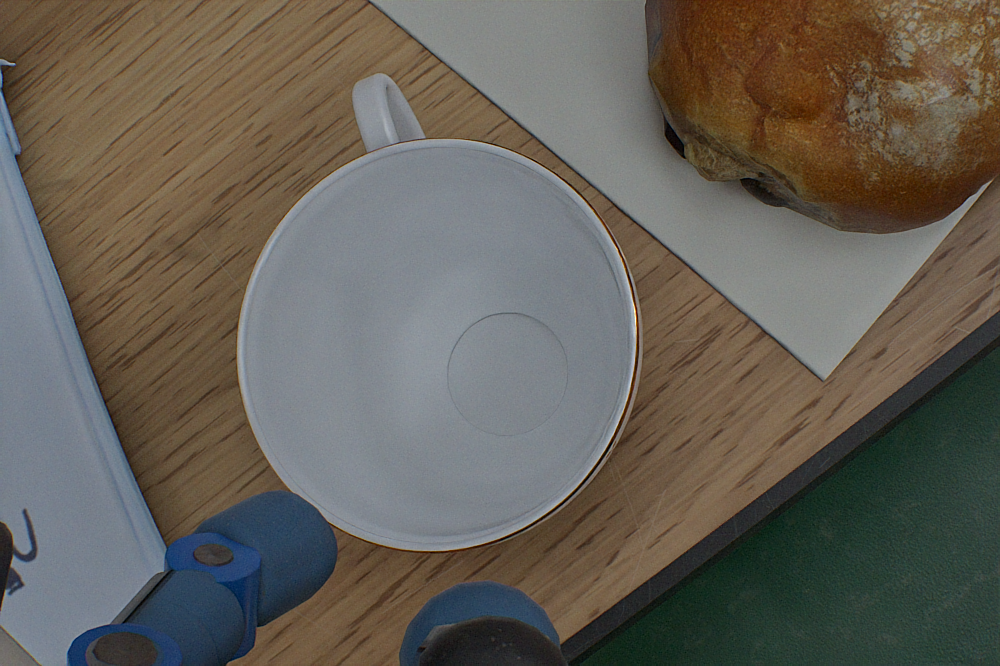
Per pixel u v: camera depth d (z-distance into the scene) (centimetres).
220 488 46.6
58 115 49.0
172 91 48.3
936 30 37.6
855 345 43.1
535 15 45.9
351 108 46.9
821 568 70.4
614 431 36.5
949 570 69.2
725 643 71.0
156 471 47.1
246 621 28.7
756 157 40.3
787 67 38.6
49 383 46.8
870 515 70.2
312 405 41.0
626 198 44.8
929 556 69.5
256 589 28.8
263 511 29.9
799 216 43.7
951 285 42.7
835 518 70.5
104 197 48.4
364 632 45.2
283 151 47.3
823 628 70.1
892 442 70.4
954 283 42.7
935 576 69.3
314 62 47.3
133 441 47.3
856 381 43.0
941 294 42.8
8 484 47.0
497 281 44.1
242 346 38.7
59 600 46.4
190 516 46.7
